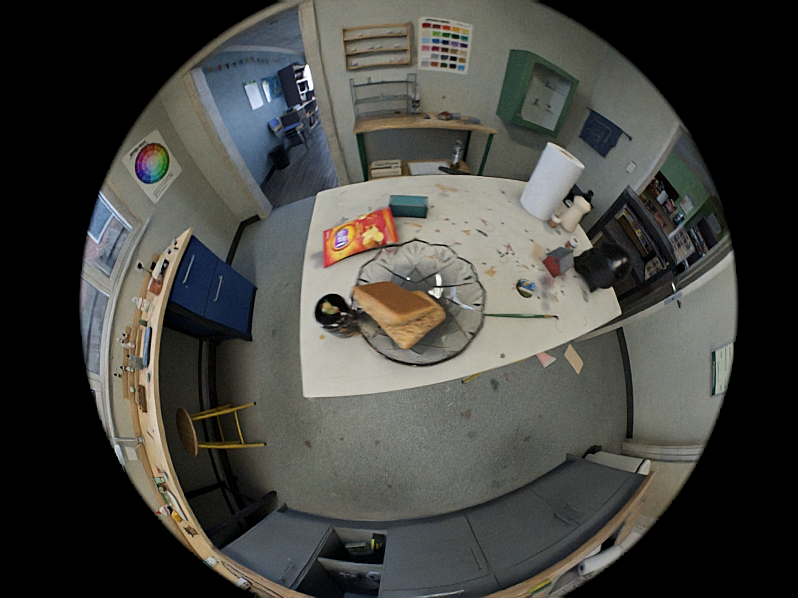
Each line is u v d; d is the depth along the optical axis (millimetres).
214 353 1121
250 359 1151
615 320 848
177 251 481
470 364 324
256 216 1661
